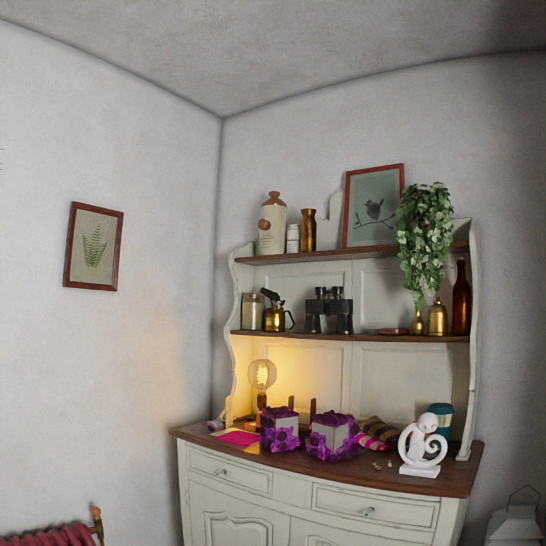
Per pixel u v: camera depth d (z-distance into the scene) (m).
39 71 1.095
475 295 1.072
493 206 1.176
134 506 1.346
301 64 1.439
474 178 1.221
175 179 1.678
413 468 0.891
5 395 0.990
